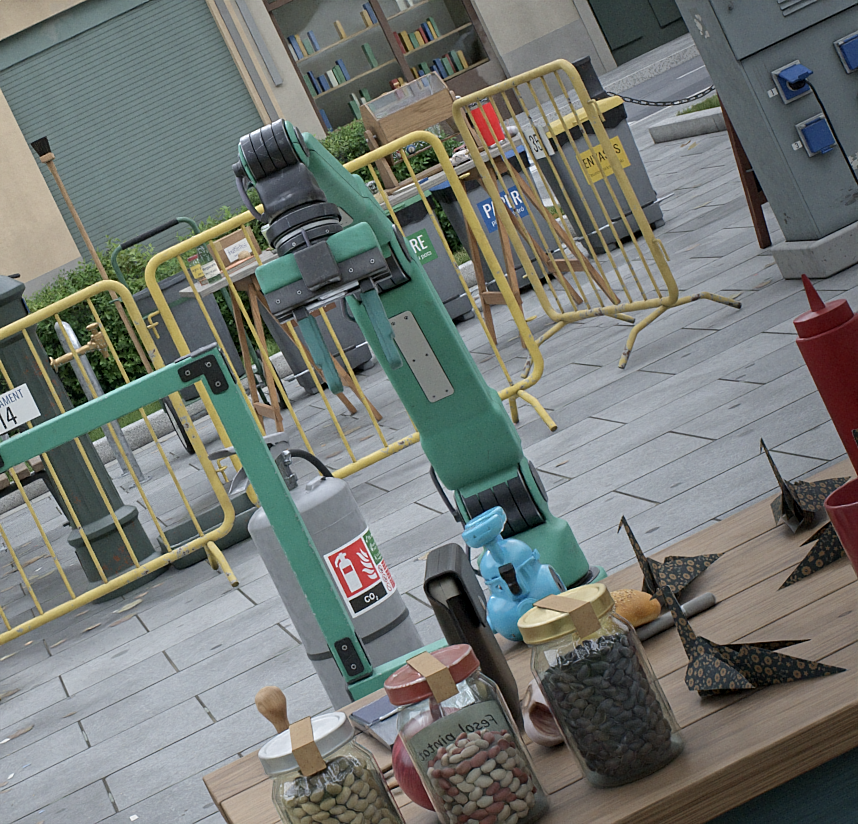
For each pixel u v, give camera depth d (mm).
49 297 14047
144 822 5428
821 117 8175
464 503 2753
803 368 6924
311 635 4587
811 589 1963
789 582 2004
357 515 4598
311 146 2332
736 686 1765
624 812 1661
